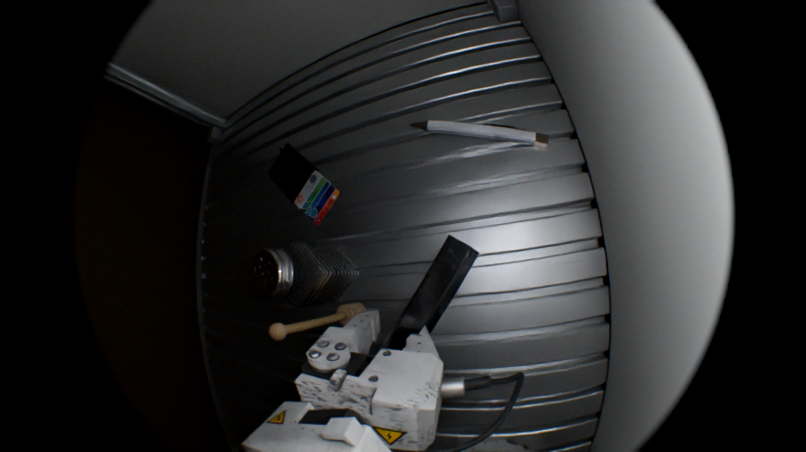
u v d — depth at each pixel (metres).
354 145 0.281
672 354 0.058
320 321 0.183
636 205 0.112
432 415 0.080
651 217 0.095
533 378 0.169
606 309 0.157
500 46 0.243
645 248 0.104
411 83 0.270
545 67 0.212
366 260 0.248
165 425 0.492
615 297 0.147
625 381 0.106
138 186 0.754
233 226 0.350
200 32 0.220
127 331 0.552
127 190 0.688
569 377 0.156
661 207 0.084
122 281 0.605
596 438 0.118
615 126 0.119
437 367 0.106
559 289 0.187
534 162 0.204
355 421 0.060
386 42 0.304
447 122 0.231
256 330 0.293
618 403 0.105
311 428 0.067
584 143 0.179
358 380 0.094
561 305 0.174
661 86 0.058
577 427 0.137
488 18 0.249
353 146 0.282
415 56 0.276
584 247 0.185
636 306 0.112
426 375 0.096
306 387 0.093
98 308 0.415
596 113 0.141
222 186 0.388
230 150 0.410
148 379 0.557
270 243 0.306
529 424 0.157
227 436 0.303
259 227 0.334
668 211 0.077
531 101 0.213
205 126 0.409
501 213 0.209
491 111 0.227
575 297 0.171
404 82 0.273
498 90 0.237
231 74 0.331
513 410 0.167
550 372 0.164
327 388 0.093
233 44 0.271
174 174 0.972
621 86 0.096
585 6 0.090
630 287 0.123
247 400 0.284
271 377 0.271
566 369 0.160
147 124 0.780
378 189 0.258
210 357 0.336
